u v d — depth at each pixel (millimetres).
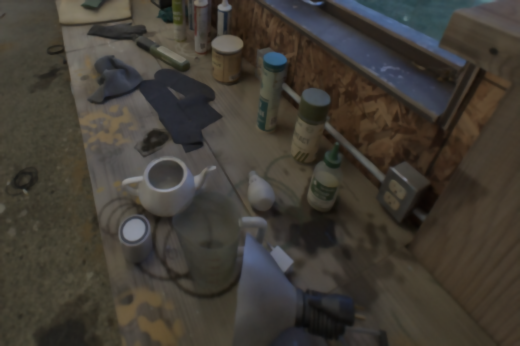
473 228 527
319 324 479
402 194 654
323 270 628
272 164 834
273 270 506
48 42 3201
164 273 628
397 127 688
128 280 619
